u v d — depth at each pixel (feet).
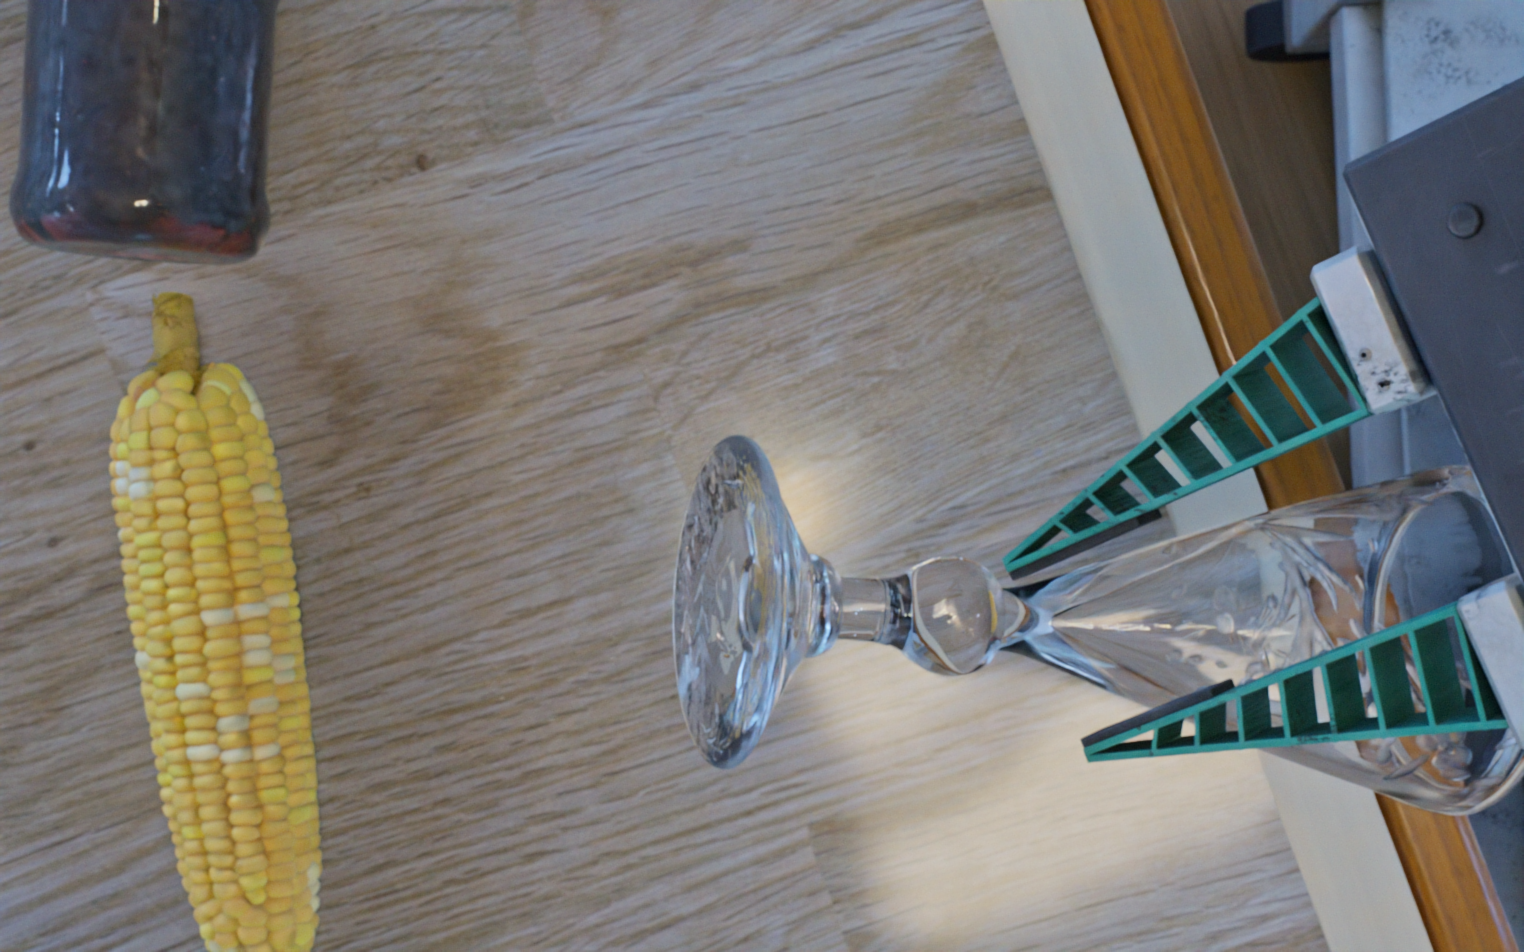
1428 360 1.779
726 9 2.897
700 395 2.880
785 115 2.892
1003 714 2.867
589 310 2.884
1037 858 2.860
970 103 2.893
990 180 2.890
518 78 2.894
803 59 2.895
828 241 2.887
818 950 2.856
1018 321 2.884
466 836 2.861
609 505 2.875
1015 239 2.887
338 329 2.883
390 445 2.878
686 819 2.862
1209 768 2.864
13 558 2.873
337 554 2.873
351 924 2.857
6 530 2.874
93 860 2.860
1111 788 2.864
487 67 2.894
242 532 2.735
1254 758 2.865
